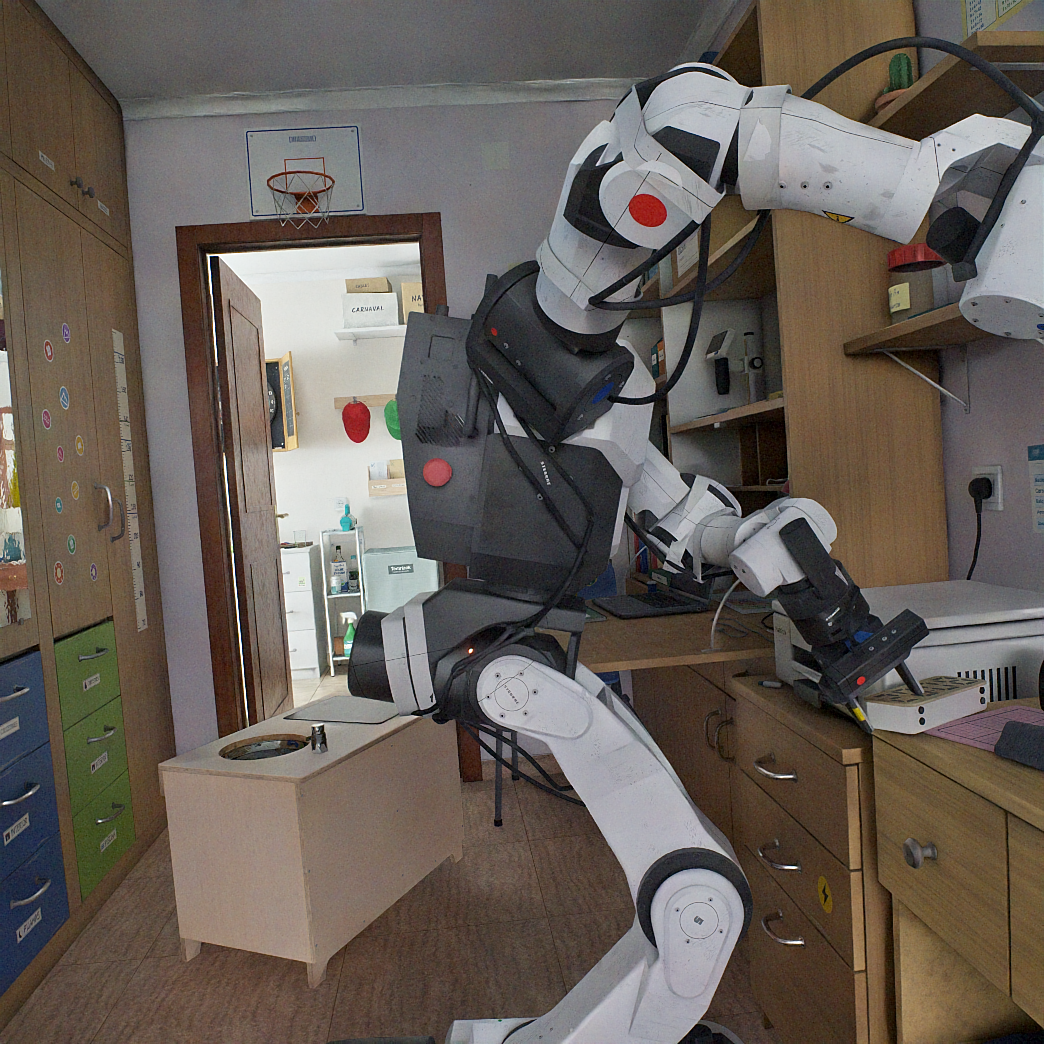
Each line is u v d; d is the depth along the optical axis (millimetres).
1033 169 586
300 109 3206
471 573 1071
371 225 3241
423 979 2006
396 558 5452
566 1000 1210
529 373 901
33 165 2378
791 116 597
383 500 5866
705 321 2582
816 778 1345
